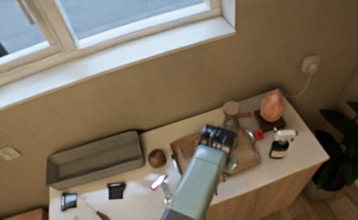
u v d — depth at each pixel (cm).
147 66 100.0
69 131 114.8
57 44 96.5
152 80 106.3
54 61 99.9
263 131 116.1
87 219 103.4
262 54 112.8
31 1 81.1
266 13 96.0
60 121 108.4
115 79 100.2
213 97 126.0
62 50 97.4
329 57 128.7
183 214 45.0
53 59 99.1
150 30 102.7
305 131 114.0
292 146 110.4
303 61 123.8
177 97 118.5
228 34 96.8
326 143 136.4
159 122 128.7
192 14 102.5
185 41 96.9
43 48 95.9
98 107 108.9
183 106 124.6
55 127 110.2
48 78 96.5
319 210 165.5
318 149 107.0
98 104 107.5
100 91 102.5
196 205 46.0
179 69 105.9
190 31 100.8
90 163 121.1
